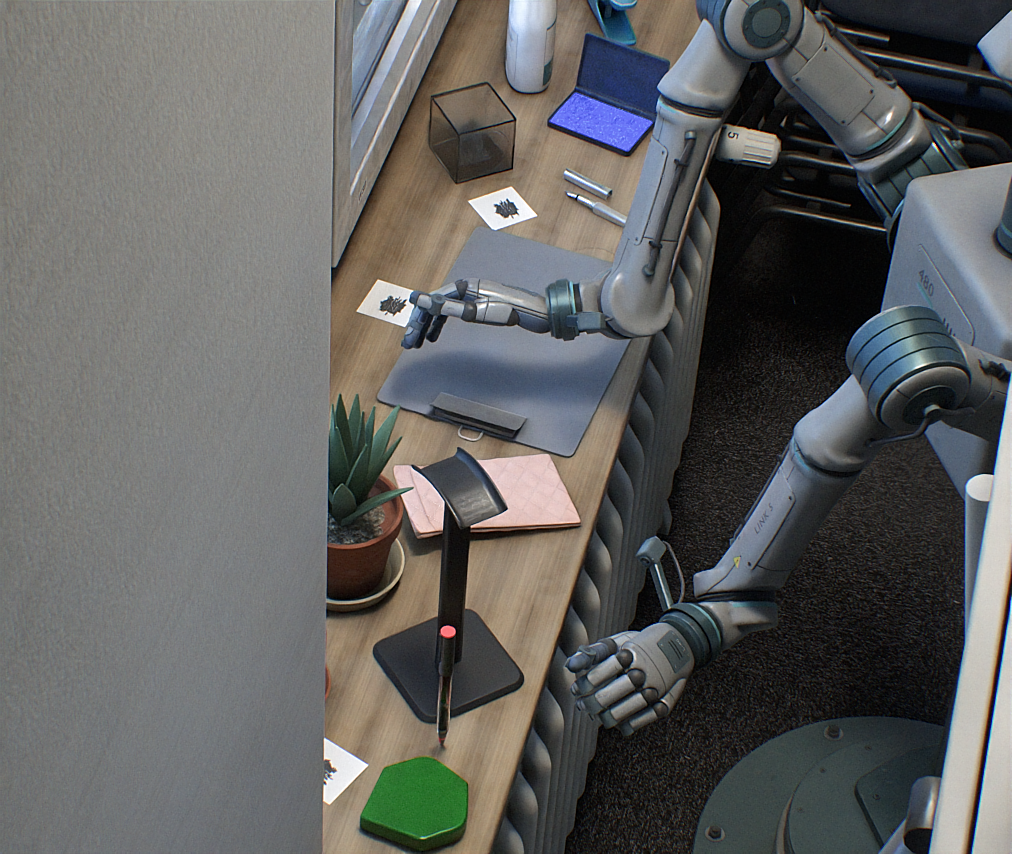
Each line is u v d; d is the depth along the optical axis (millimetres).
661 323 2872
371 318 3058
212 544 1798
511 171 3256
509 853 2794
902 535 4011
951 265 2721
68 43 1293
